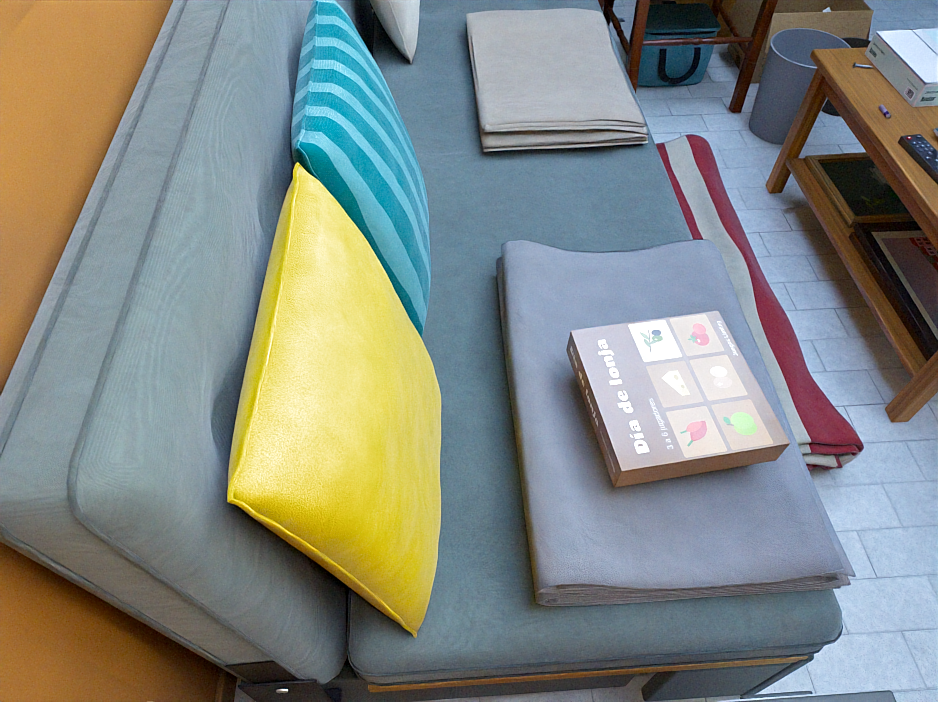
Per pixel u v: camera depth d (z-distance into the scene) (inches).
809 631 33.46
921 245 65.25
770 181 79.20
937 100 61.42
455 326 45.86
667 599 33.63
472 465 39.08
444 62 67.62
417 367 32.52
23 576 24.96
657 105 91.34
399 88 63.38
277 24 36.67
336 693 39.53
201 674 41.85
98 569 20.82
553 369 39.30
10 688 23.91
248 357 25.12
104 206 24.81
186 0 34.75
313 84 35.05
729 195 79.64
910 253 64.56
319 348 24.92
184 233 23.92
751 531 33.92
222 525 23.25
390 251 37.79
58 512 17.95
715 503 35.10
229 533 23.74
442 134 60.43
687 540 33.85
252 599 25.69
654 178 54.75
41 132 27.60
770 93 81.80
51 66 28.59
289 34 39.78
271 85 33.77
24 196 26.22
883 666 47.70
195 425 21.64
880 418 60.46
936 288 61.73
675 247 46.48
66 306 21.75
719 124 88.58
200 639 27.40
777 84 80.31
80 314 21.45
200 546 21.86
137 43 37.29
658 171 55.34
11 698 23.93
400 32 63.55
